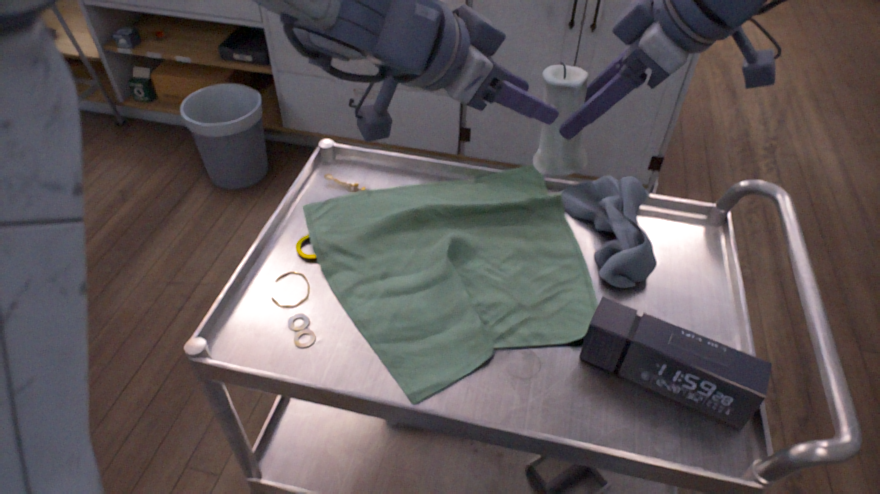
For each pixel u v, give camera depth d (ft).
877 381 5.374
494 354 2.382
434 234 2.868
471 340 2.390
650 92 6.006
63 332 0.617
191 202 6.912
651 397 2.258
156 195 6.987
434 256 2.714
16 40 0.498
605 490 2.989
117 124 7.965
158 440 4.813
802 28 10.687
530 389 2.271
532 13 5.736
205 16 6.659
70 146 0.577
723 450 2.111
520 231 2.895
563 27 5.760
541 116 1.850
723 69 9.519
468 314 2.472
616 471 2.087
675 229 2.939
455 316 2.488
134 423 4.913
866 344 5.669
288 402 3.371
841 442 1.831
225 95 7.039
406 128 7.014
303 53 1.285
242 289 2.595
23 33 0.504
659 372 2.189
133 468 4.643
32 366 0.586
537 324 2.487
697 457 2.090
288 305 2.528
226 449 4.772
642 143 6.419
